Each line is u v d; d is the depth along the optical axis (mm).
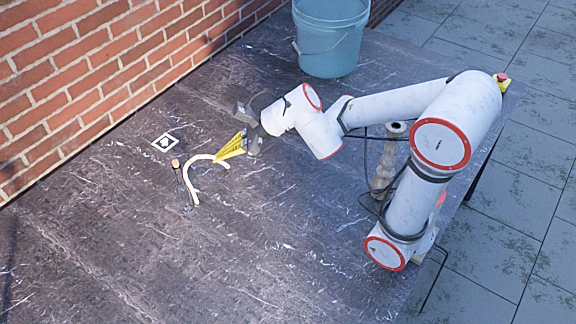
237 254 1349
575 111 2910
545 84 3095
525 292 2080
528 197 2447
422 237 1182
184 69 1946
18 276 1303
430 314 2012
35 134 1485
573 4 3811
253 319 1216
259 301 1250
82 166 1585
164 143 1659
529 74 3170
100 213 1450
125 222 1427
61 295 1263
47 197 1494
